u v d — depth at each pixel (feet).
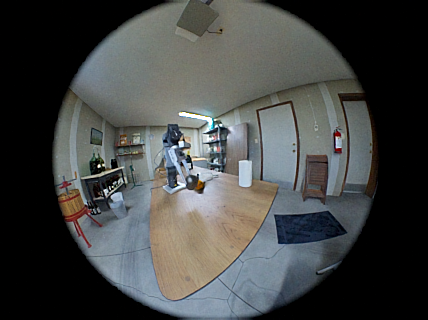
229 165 7.859
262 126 5.674
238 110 7.174
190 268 0.252
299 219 1.838
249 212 0.894
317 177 2.383
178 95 4.639
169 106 5.796
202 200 1.305
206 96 5.338
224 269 0.254
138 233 1.636
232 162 7.592
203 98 5.572
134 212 2.754
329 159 2.049
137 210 3.001
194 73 2.938
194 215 0.922
